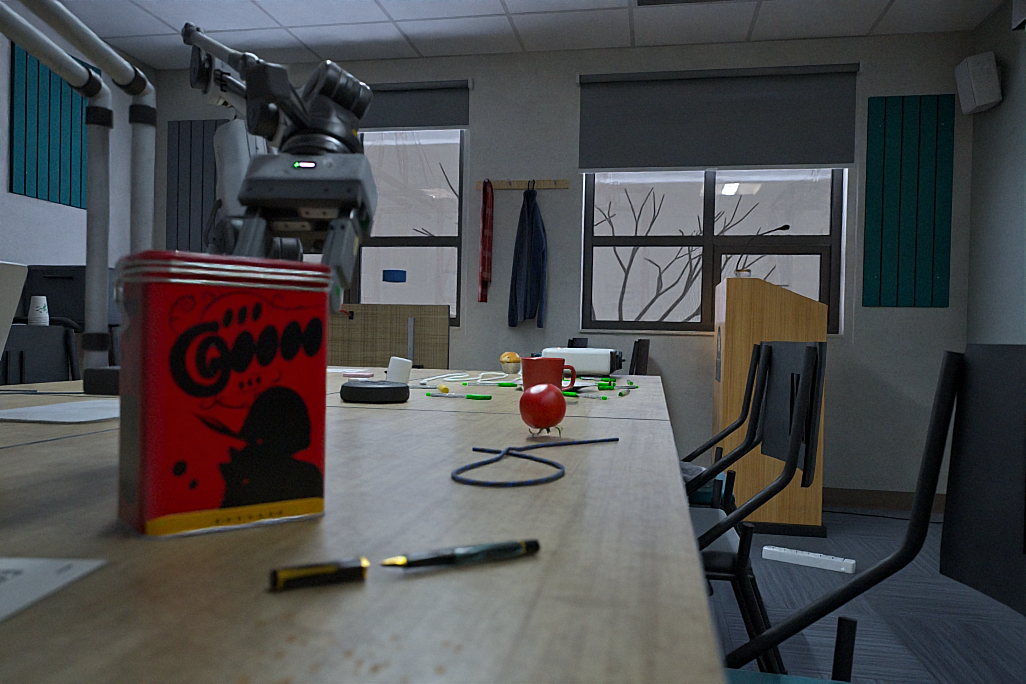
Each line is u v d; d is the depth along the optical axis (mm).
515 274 4238
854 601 2564
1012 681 1975
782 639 951
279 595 363
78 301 3694
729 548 1467
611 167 4245
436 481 655
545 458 793
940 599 2603
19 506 531
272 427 495
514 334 4373
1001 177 3577
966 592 2684
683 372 4199
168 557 420
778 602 2537
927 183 3943
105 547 436
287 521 502
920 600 2588
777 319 3437
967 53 3918
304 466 510
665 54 4200
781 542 3302
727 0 3604
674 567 422
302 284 505
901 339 3991
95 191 675
